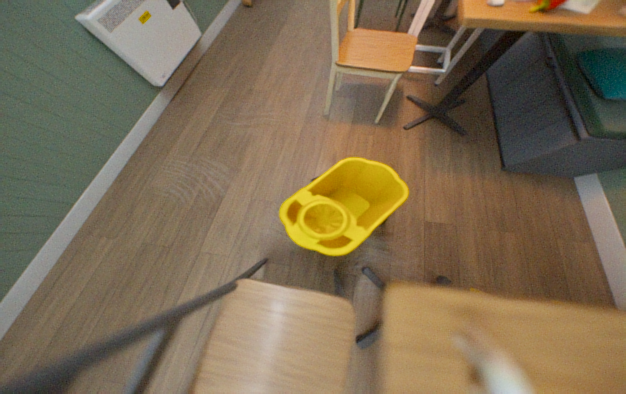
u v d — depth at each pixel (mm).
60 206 972
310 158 1209
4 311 863
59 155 930
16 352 848
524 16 529
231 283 531
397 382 234
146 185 1163
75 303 919
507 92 1189
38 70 815
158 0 1128
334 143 1250
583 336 247
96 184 1100
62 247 1012
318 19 1822
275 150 1240
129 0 993
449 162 1173
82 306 913
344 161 719
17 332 878
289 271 951
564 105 859
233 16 1880
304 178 1154
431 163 1173
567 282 902
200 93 1466
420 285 287
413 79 1467
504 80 1233
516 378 182
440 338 250
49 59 838
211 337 491
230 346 483
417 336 252
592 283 898
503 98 1210
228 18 1862
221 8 1749
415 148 1219
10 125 776
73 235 1046
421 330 254
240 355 475
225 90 1472
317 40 1692
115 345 247
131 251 1009
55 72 863
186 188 1148
